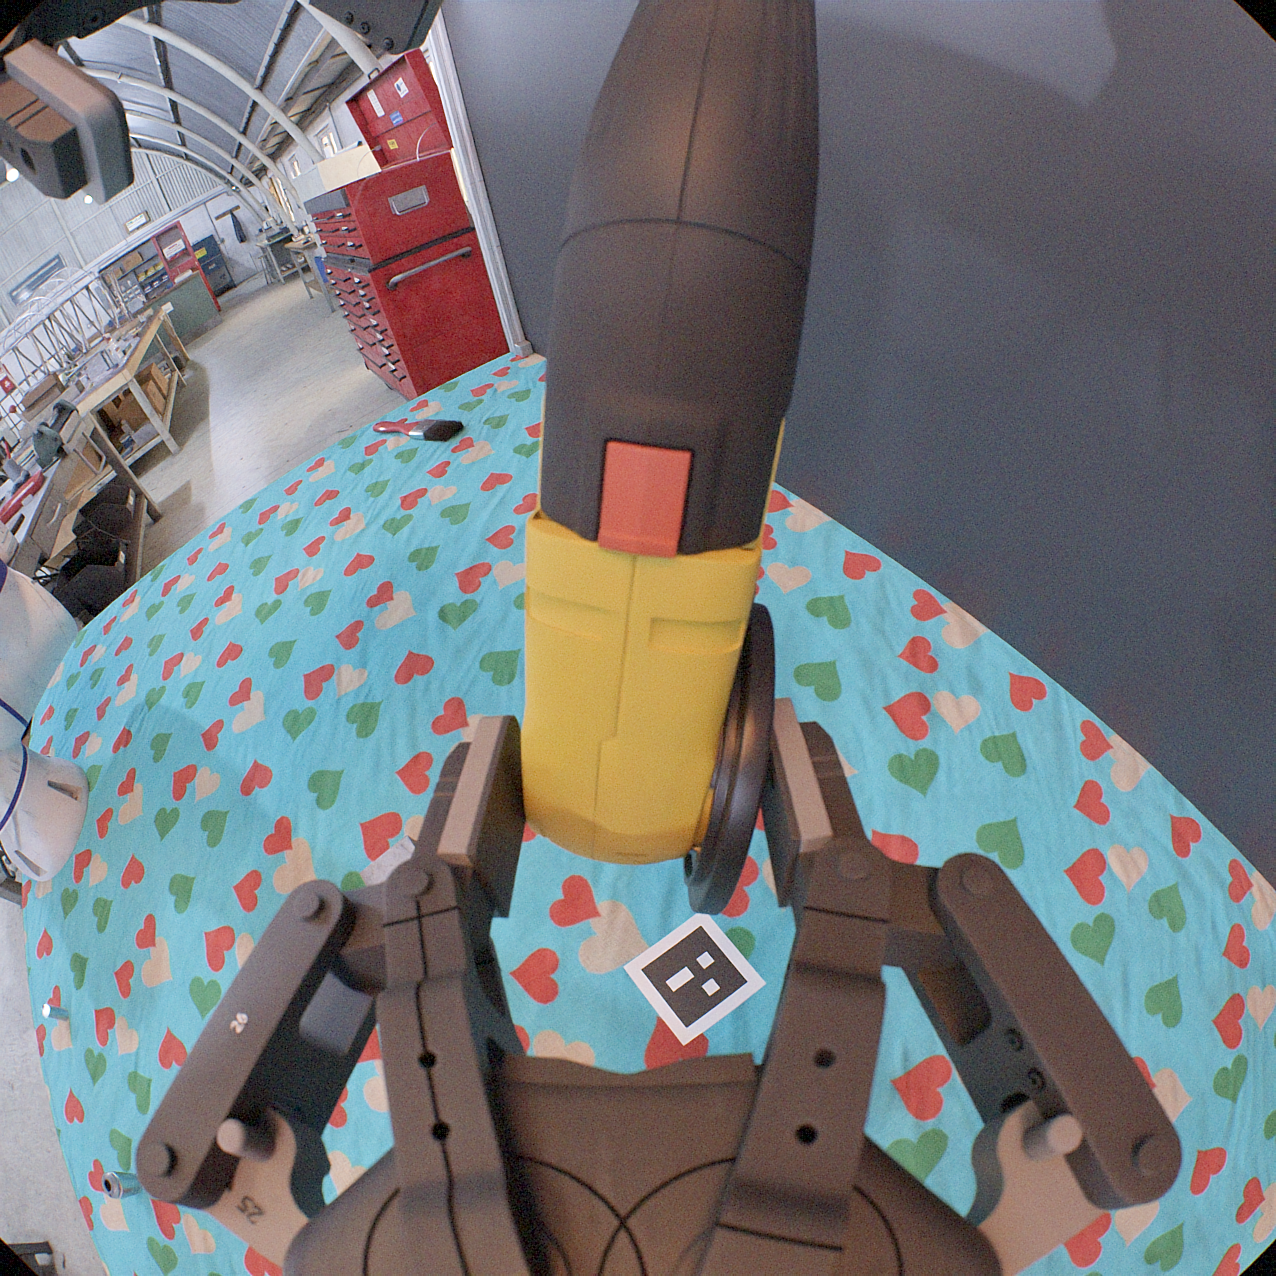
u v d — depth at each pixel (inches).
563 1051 14.52
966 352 15.41
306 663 25.48
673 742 3.68
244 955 16.79
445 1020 2.18
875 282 16.52
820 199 15.76
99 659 28.86
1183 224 7.10
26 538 45.92
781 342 2.64
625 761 3.80
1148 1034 10.92
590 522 2.97
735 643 3.43
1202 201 6.27
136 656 28.22
